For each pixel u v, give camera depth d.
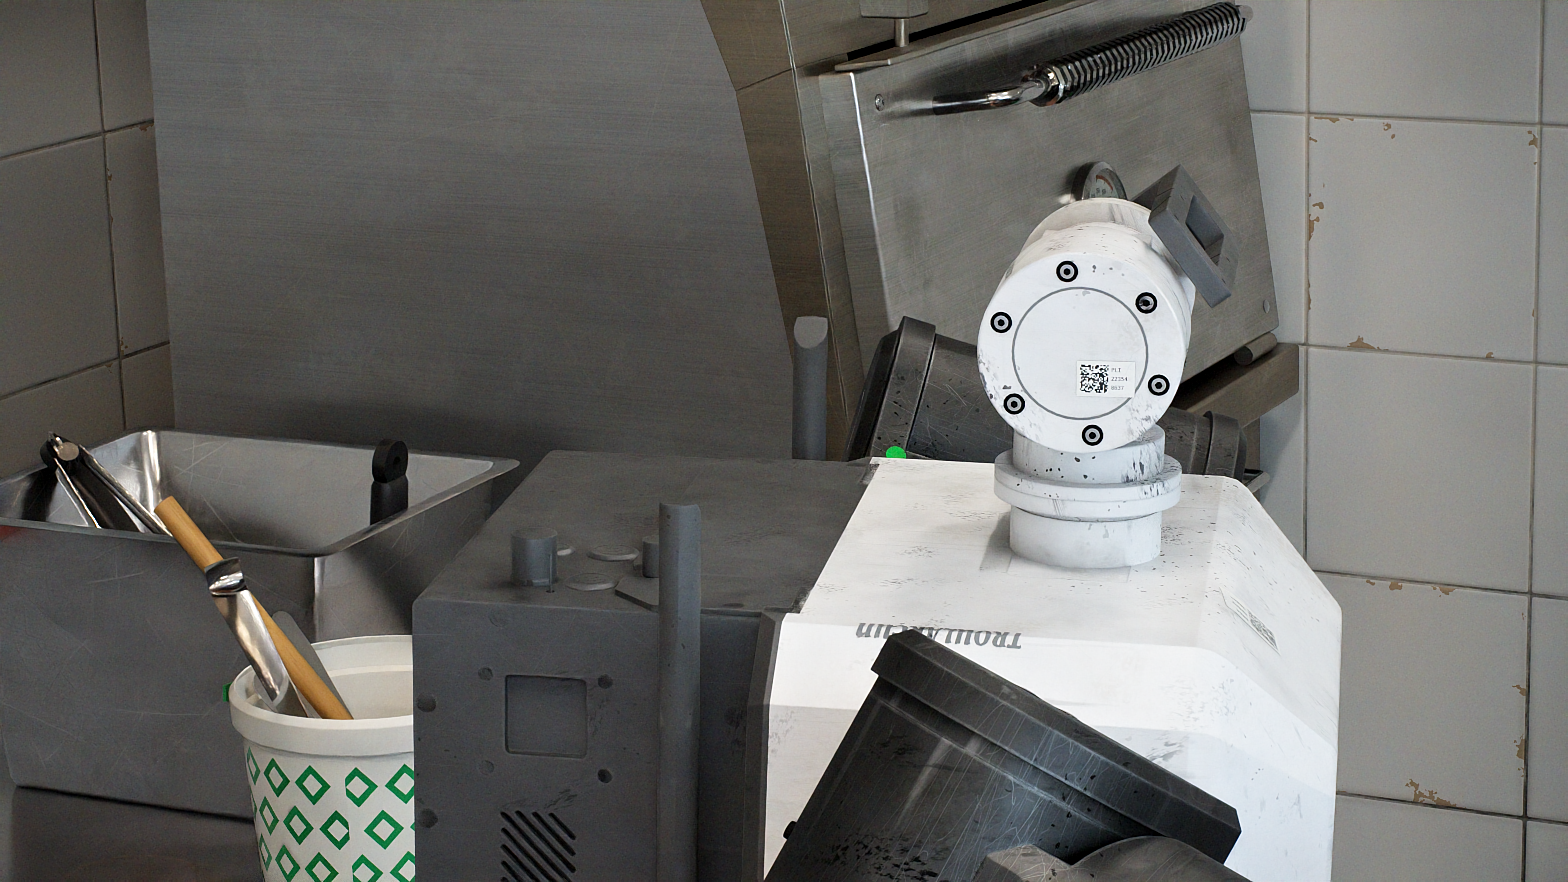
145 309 3.246
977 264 2.544
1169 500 1.195
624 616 1.145
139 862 2.302
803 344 1.347
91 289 3.174
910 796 0.982
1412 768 3.174
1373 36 3.038
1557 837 3.126
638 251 2.467
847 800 0.994
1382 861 3.208
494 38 2.482
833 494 1.279
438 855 1.175
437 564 2.423
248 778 2.167
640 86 2.437
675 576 1.096
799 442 1.356
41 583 2.379
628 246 2.470
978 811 0.975
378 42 2.527
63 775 2.424
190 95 2.613
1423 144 3.040
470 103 2.503
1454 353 3.069
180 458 2.593
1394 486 3.122
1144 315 1.137
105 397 3.205
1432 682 3.147
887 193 2.427
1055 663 1.111
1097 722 1.098
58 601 2.378
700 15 2.403
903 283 2.440
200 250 2.640
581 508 1.263
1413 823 3.186
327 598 2.299
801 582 1.171
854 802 0.992
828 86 2.404
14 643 2.406
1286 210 3.110
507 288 2.523
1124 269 1.134
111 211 3.190
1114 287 1.136
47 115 3.099
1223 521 1.253
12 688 2.419
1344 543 3.156
